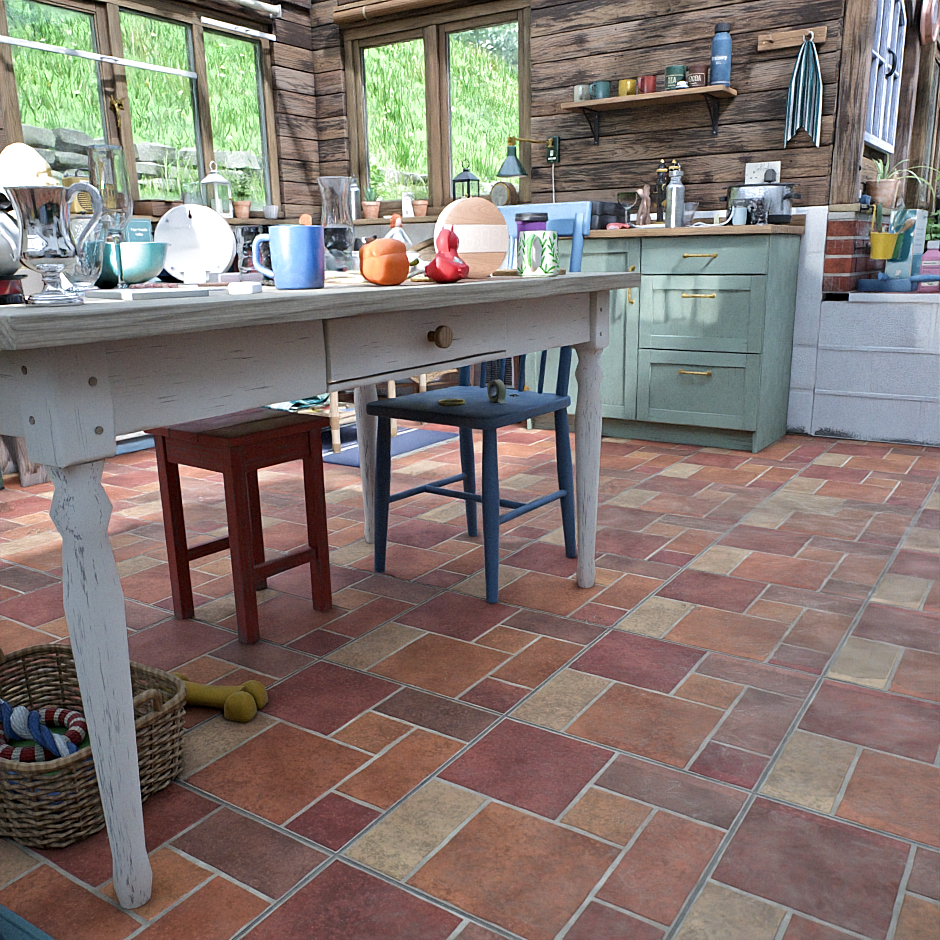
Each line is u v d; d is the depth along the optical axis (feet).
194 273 5.595
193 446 6.156
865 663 5.805
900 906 3.670
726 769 4.651
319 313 3.881
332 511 9.469
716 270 11.471
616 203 12.646
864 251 12.704
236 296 3.773
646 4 12.763
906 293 11.810
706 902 3.707
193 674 5.818
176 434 6.130
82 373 3.150
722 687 5.521
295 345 4.075
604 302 6.618
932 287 11.886
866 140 12.872
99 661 3.400
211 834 4.200
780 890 3.768
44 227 3.127
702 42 12.464
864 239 12.606
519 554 8.017
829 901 3.700
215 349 3.693
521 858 3.996
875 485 10.128
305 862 3.995
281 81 15.664
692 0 12.408
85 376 3.162
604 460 11.556
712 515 9.088
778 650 6.015
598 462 6.933
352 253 6.644
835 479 10.409
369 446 8.129
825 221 12.111
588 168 13.805
